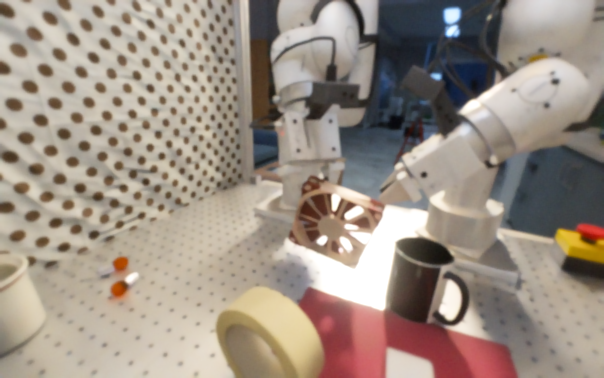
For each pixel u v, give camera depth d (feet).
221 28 2.320
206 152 2.436
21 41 1.268
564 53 0.983
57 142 1.461
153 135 1.949
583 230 1.635
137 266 1.565
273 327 0.766
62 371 0.991
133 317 1.228
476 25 24.518
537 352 1.135
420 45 31.465
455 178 1.017
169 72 1.967
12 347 1.053
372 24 1.714
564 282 1.569
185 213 2.219
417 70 1.003
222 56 2.390
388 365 0.760
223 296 1.369
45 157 1.427
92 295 1.343
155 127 1.951
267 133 11.187
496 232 1.832
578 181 4.614
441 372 1.028
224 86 2.480
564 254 1.673
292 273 1.557
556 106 0.871
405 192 1.079
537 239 2.047
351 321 1.238
